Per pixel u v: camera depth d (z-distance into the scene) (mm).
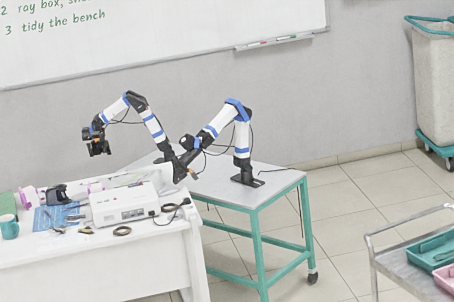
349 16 6234
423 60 6122
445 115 6129
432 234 3797
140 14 5920
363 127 6544
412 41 6393
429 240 3696
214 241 5797
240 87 6248
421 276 3537
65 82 5988
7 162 6093
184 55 6068
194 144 4663
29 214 4693
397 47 6385
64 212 4658
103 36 5919
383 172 6391
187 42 6047
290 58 6251
